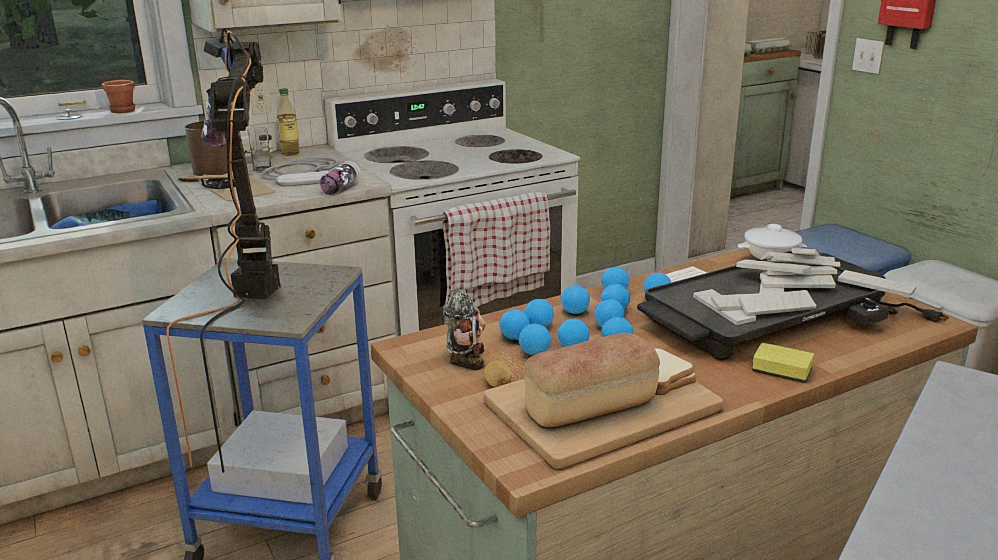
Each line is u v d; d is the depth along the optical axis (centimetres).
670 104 410.0
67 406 258.3
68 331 251.1
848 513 182.5
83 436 263.9
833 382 163.1
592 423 146.3
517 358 172.5
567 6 369.1
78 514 272.0
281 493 240.7
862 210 328.9
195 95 306.1
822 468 171.5
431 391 161.0
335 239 282.2
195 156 292.5
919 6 287.3
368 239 289.4
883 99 311.2
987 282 278.0
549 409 141.2
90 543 259.4
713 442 151.2
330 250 282.6
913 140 304.0
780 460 163.3
